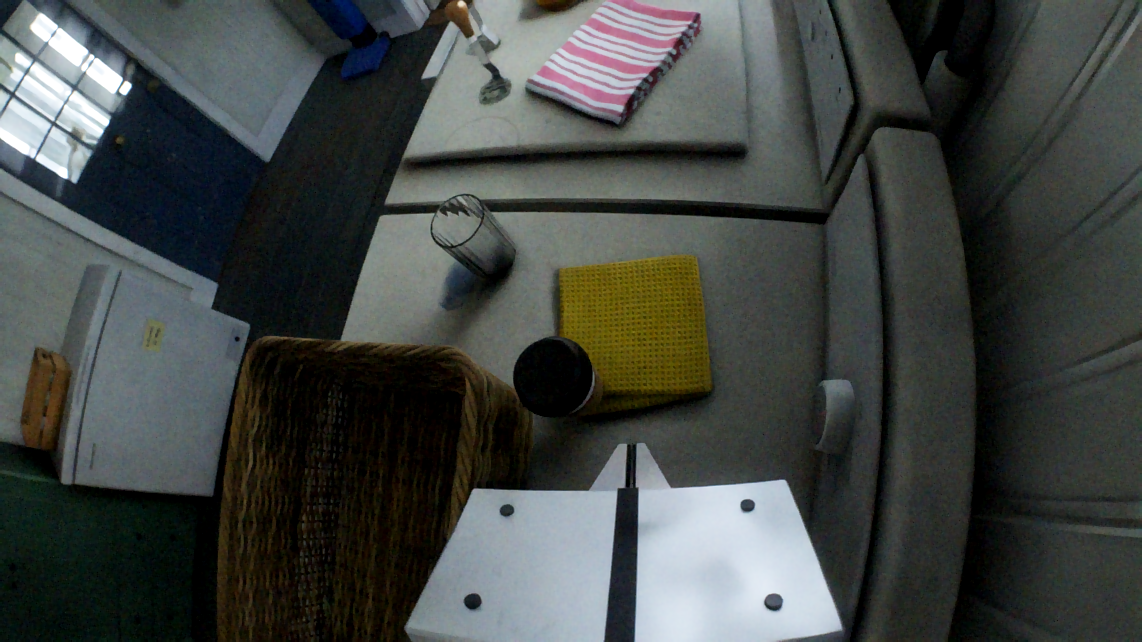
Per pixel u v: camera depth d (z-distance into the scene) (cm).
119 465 120.1
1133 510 9.1
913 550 19.7
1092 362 14.5
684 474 40.8
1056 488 15.8
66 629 80.3
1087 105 13.6
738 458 39.9
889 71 30.1
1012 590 16.8
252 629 33.9
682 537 14.8
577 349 35.0
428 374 40.1
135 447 128.7
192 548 163.4
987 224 27.3
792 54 53.3
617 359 45.2
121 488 119.6
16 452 92.0
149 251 174.6
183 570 152.2
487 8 71.9
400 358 36.0
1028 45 18.0
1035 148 19.8
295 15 230.3
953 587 18.0
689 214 52.5
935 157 26.8
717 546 14.1
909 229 25.9
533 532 15.9
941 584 18.3
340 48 261.3
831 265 39.7
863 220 30.0
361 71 239.5
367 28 232.8
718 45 54.1
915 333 23.9
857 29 32.4
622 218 51.7
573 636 11.3
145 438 133.9
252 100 223.5
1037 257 20.6
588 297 48.3
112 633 102.8
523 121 58.3
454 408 48.9
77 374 105.3
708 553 13.8
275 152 245.8
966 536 18.9
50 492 93.1
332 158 220.4
